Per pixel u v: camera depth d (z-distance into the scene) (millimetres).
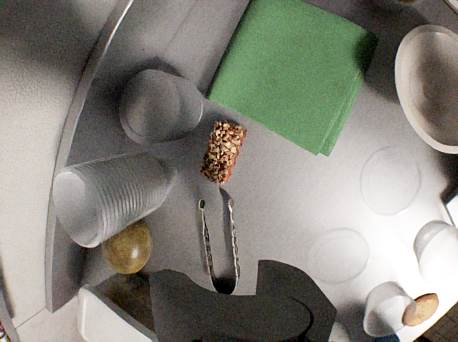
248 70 248
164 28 249
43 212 273
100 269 411
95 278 425
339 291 280
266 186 282
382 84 219
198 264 333
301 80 237
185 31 270
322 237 274
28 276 289
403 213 238
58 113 216
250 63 245
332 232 269
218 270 325
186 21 267
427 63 185
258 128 271
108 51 202
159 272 169
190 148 300
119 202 194
